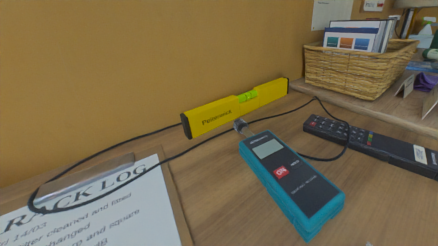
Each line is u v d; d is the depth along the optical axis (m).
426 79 0.487
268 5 0.439
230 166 0.255
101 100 0.274
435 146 0.284
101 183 0.227
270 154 0.239
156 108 0.333
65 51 0.233
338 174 0.238
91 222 0.183
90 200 0.201
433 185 0.219
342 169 0.245
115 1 0.251
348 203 0.200
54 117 0.245
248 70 0.460
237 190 0.219
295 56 0.579
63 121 0.253
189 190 0.220
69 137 0.262
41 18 0.212
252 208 0.197
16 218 0.188
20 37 0.206
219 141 0.309
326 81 0.512
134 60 0.287
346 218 0.185
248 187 0.222
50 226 0.180
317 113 0.392
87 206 0.199
